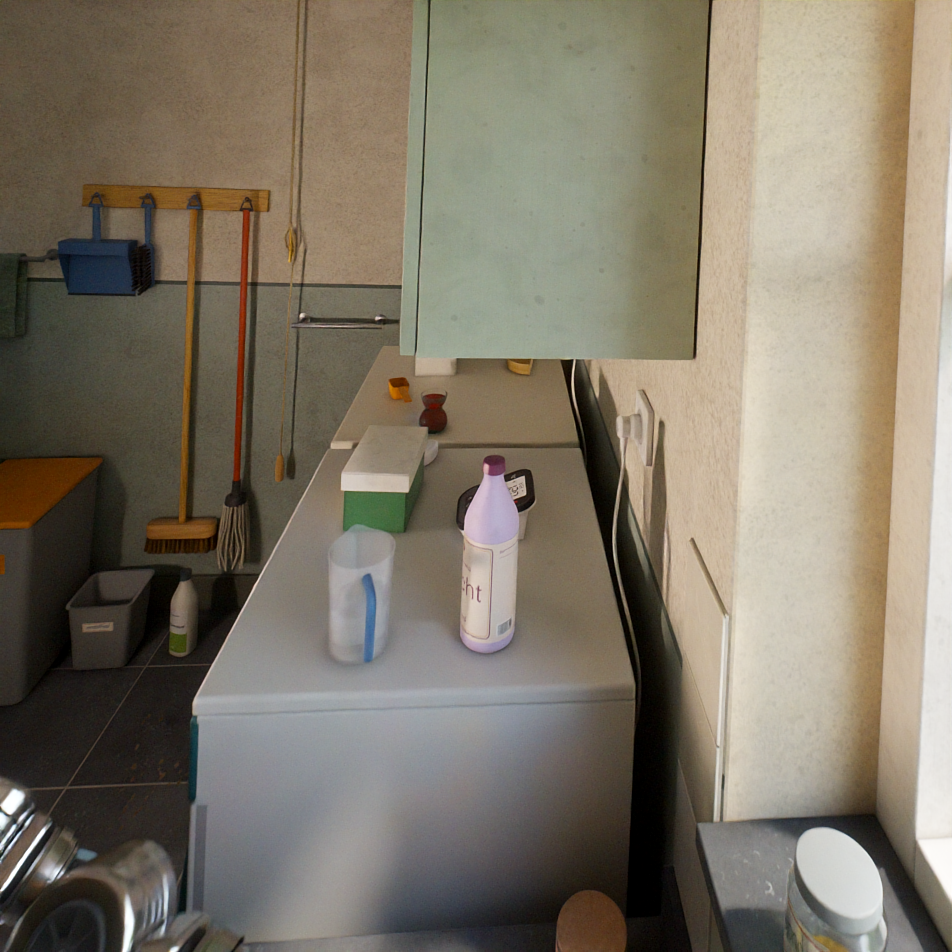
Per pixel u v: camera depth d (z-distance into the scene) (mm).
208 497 2462
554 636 889
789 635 664
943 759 614
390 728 792
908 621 633
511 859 806
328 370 2495
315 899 786
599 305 790
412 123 770
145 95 2426
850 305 666
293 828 783
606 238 790
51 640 2165
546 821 809
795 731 666
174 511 2452
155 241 2435
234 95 2453
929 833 614
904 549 644
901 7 666
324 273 2489
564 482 1270
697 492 775
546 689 809
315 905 786
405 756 794
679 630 823
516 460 1344
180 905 847
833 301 664
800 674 666
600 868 816
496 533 853
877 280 668
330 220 2489
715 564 704
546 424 1509
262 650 846
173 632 2234
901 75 667
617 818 817
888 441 671
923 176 640
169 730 1968
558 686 812
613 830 817
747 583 660
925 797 613
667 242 796
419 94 771
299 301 2482
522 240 781
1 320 2296
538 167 782
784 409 661
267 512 2481
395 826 794
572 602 953
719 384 716
